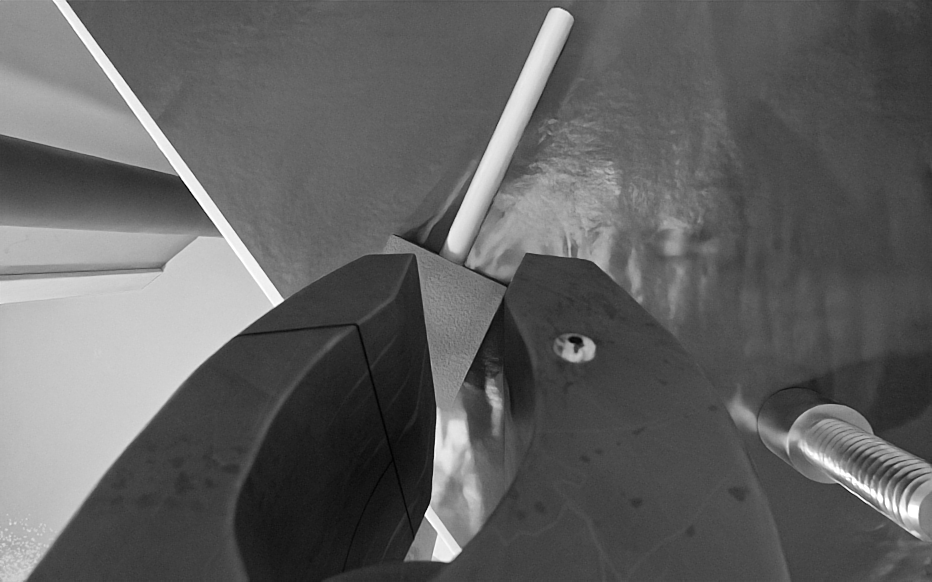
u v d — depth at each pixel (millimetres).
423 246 195
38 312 1037
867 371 181
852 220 178
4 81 441
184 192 645
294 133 197
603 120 184
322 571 70
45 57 446
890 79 173
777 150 179
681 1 178
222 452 52
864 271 179
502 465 198
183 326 1005
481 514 201
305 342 69
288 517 59
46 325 1037
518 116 175
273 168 199
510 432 94
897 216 176
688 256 185
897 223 177
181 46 199
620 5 180
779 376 185
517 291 83
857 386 182
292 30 194
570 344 64
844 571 188
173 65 200
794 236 180
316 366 65
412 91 191
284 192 199
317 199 198
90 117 540
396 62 190
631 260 187
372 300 81
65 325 1033
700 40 179
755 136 179
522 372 72
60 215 479
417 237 195
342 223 198
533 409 62
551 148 187
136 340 1019
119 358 1026
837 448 151
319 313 78
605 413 54
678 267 186
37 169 442
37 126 506
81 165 494
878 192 176
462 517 202
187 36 198
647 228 186
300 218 199
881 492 131
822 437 158
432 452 128
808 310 182
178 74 200
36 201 446
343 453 77
